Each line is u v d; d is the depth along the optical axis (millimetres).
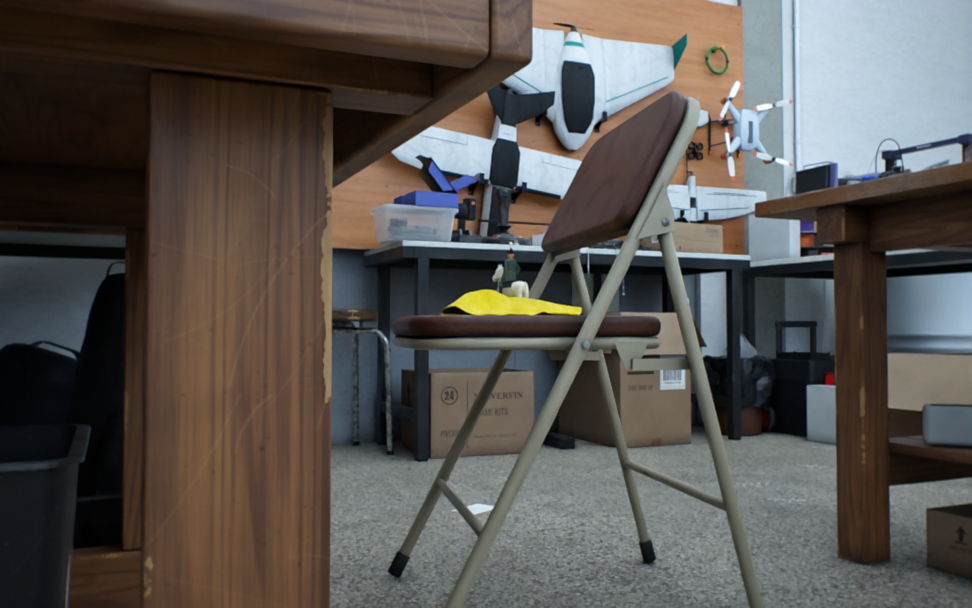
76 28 484
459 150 3387
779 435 3597
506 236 3189
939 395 2802
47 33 478
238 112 522
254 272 524
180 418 504
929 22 4704
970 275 3935
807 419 3422
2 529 579
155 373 499
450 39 476
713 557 1682
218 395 513
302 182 537
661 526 1945
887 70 4560
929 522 1609
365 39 457
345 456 3012
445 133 3371
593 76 3637
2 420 2459
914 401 2864
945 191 1477
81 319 2931
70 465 609
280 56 531
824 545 1774
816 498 2265
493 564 1633
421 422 2895
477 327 1175
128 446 1283
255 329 523
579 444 3321
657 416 3278
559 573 1572
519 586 1493
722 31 4059
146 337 500
